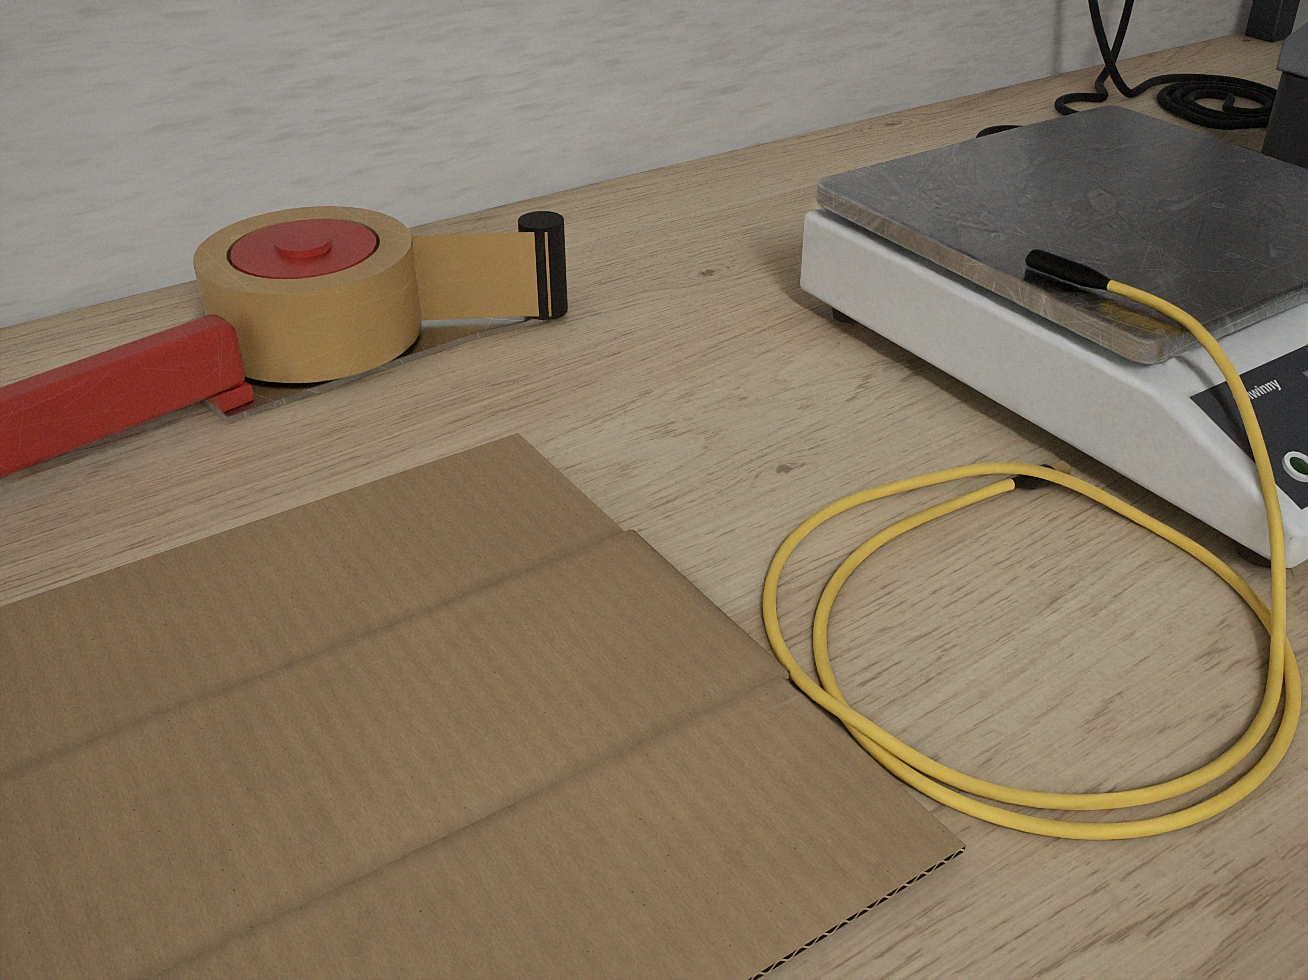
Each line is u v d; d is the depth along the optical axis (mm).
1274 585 468
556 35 796
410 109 765
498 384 628
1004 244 585
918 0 949
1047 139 704
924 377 634
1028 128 720
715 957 350
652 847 382
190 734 421
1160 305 521
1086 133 713
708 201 826
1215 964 356
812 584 498
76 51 646
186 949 352
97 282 709
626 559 499
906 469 565
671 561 510
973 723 435
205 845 382
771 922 360
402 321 636
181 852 380
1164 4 1111
